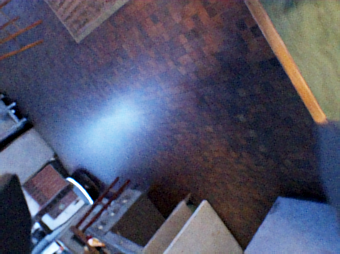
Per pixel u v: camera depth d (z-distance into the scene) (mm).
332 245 1559
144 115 2691
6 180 62
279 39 340
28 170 5700
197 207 3203
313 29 309
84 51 2661
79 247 4595
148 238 3618
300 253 1620
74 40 2652
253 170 2155
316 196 1904
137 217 3575
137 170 3684
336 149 56
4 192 61
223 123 2039
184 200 3036
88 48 2583
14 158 5607
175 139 2601
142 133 2949
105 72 2656
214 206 2924
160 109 2450
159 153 2984
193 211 3181
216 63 1737
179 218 2969
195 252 2804
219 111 1987
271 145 1873
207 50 1719
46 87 3907
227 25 1529
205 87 1927
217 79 1812
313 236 1655
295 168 1866
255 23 1424
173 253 2692
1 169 5491
